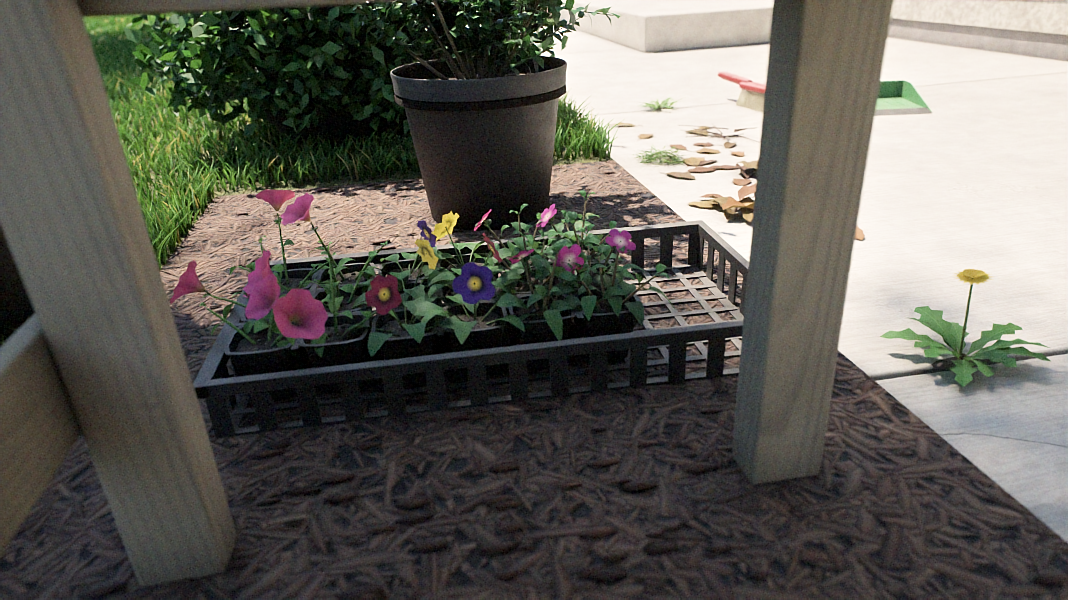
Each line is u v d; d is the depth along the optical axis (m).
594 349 0.640
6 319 0.739
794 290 0.476
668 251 0.911
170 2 0.378
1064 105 1.787
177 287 0.695
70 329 0.401
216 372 0.625
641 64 2.824
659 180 1.387
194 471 0.453
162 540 0.469
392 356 0.665
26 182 0.366
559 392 0.663
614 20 3.497
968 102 1.879
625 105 2.085
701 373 0.685
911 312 0.849
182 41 1.381
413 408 0.654
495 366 0.694
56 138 0.360
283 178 1.363
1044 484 0.577
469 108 0.973
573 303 0.692
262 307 0.624
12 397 0.368
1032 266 0.948
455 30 0.968
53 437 0.401
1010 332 0.742
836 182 0.448
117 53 3.553
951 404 0.679
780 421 0.521
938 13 2.864
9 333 0.745
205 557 0.481
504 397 0.663
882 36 0.414
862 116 0.433
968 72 2.278
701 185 1.344
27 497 0.371
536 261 0.711
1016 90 1.984
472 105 0.971
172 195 1.227
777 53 0.432
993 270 0.943
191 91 1.478
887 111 1.813
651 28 3.090
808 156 0.438
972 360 0.745
